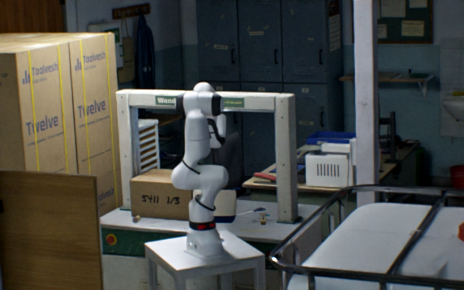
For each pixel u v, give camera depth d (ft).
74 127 16.976
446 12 26.823
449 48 26.959
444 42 26.983
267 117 27.963
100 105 17.693
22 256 7.198
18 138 15.565
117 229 16.480
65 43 16.556
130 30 27.333
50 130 16.240
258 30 27.560
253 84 27.942
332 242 10.818
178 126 30.357
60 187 6.939
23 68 15.473
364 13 16.544
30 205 7.078
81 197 6.882
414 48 27.375
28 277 7.213
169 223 16.377
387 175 19.220
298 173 18.874
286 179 15.937
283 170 15.928
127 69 26.734
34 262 7.164
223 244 14.740
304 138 27.624
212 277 15.857
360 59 16.727
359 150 17.050
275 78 27.631
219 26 28.025
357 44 16.698
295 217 16.181
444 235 10.829
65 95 16.627
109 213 17.154
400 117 27.922
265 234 15.529
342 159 18.009
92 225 6.890
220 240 14.256
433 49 27.164
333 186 18.188
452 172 26.460
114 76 18.106
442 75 27.182
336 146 19.046
